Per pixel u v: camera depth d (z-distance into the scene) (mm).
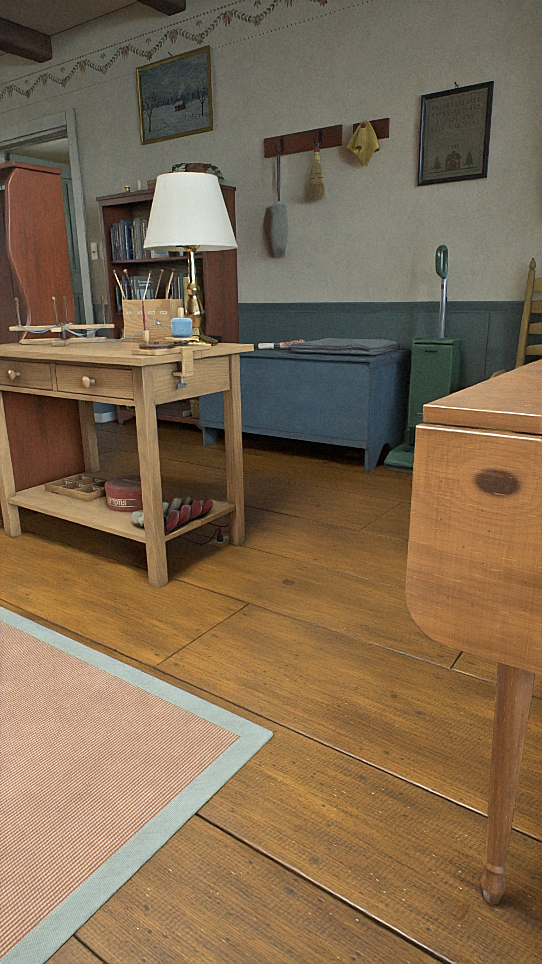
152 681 1477
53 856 1021
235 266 3880
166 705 1391
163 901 948
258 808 1116
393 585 1952
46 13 3983
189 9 3649
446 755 1236
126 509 2179
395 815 1096
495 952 867
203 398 3660
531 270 2896
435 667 1524
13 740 1290
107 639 1676
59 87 4393
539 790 1145
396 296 3351
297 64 3354
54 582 2014
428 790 1152
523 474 691
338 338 3610
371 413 3099
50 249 2485
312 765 1215
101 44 4086
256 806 1121
